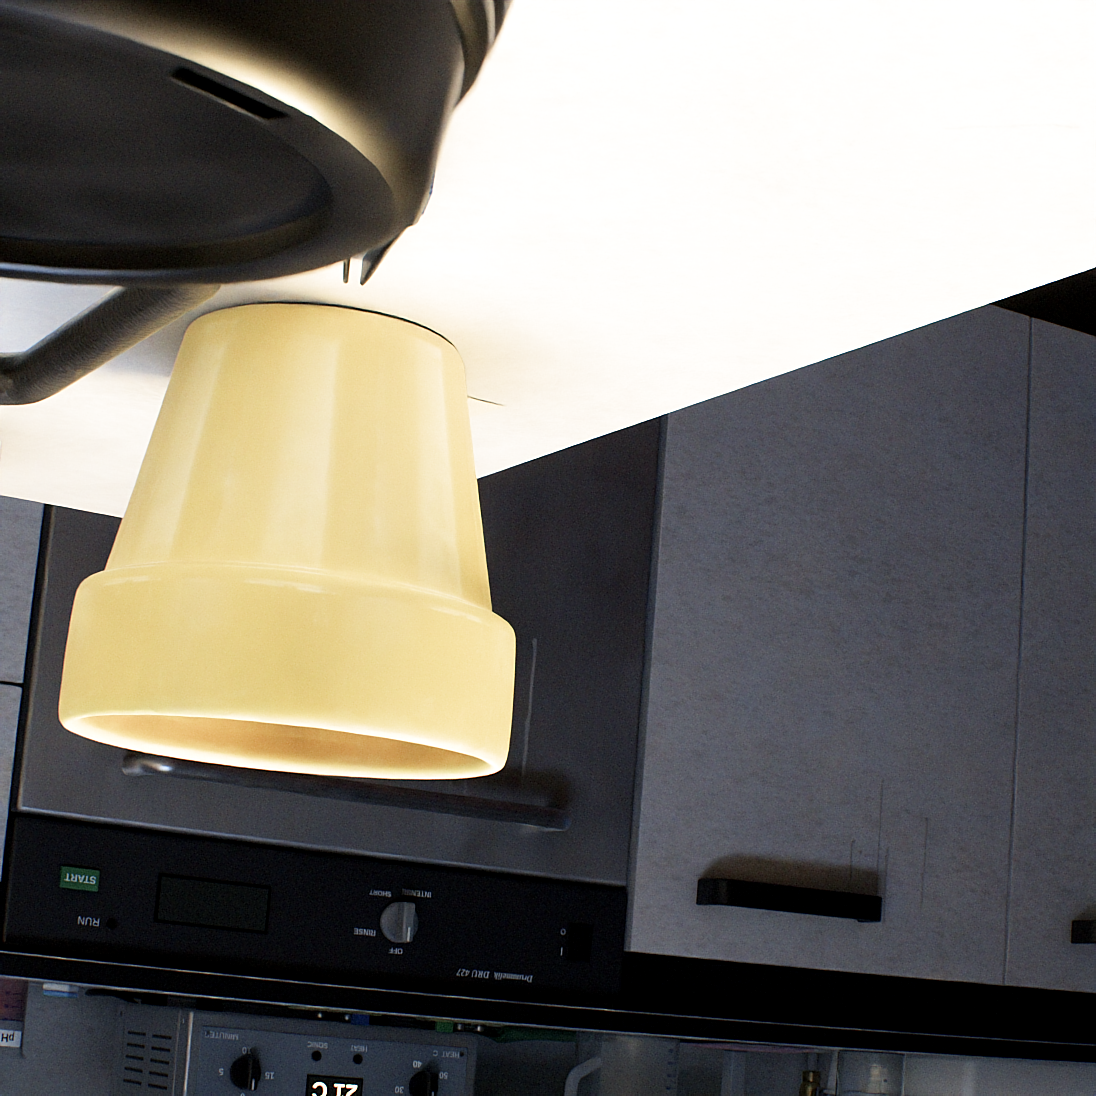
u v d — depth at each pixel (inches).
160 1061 86.82
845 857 90.22
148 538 20.13
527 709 84.05
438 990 85.44
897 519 93.79
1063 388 99.45
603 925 84.40
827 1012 89.25
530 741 83.93
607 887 86.21
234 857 77.65
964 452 96.09
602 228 18.09
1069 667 97.42
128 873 75.71
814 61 14.67
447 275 19.53
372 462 20.13
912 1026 91.22
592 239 18.36
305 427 20.08
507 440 24.81
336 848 79.58
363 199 5.42
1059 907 95.40
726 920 87.08
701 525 88.94
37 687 75.04
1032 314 102.93
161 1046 87.03
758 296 19.41
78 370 15.90
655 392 22.54
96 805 75.49
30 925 73.80
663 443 88.88
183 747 22.48
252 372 20.35
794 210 17.35
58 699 75.34
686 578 88.27
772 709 89.43
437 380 20.91
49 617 75.57
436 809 79.44
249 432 20.09
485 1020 80.44
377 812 80.52
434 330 21.11
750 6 13.96
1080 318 104.41
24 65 5.01
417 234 18.57
